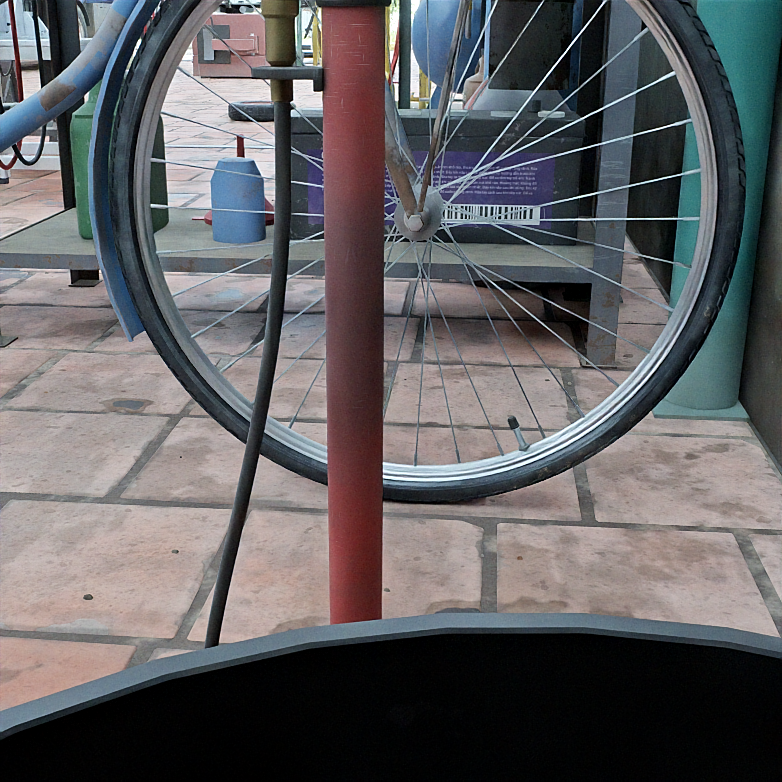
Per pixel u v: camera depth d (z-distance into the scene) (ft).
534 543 3.587
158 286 3.676
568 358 5.566
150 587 3.286
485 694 0.628
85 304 6.561
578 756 0.637
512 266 5.289
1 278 7.207
